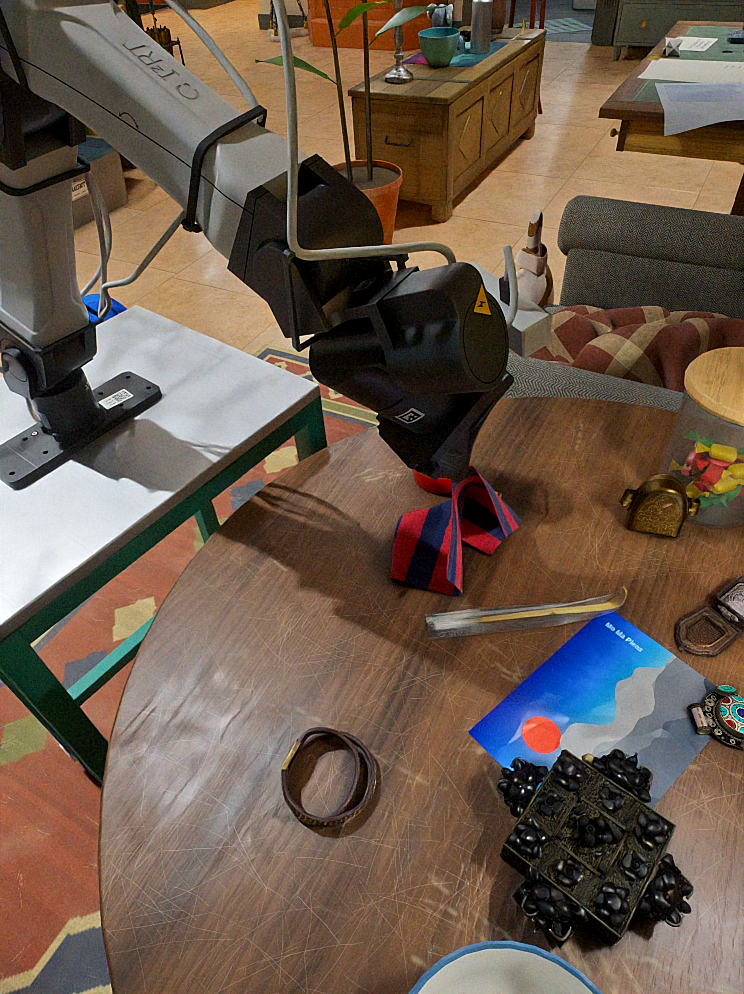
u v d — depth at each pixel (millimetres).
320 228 361
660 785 475
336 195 379
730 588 586
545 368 976
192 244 2917
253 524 680
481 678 543
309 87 4670
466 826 463
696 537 635
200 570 641
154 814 480
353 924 425
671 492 597
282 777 477
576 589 600
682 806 464
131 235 3024
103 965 1032
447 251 375
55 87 385
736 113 1450
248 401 762
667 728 504
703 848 445
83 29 362
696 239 1311
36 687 618
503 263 2626
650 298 1420
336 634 580
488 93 2907
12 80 412
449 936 417
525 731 508
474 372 364
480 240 2784
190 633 590
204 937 424
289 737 516
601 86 4284
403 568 620
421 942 416
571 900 406
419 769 493
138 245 2942
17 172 456
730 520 648
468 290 356
